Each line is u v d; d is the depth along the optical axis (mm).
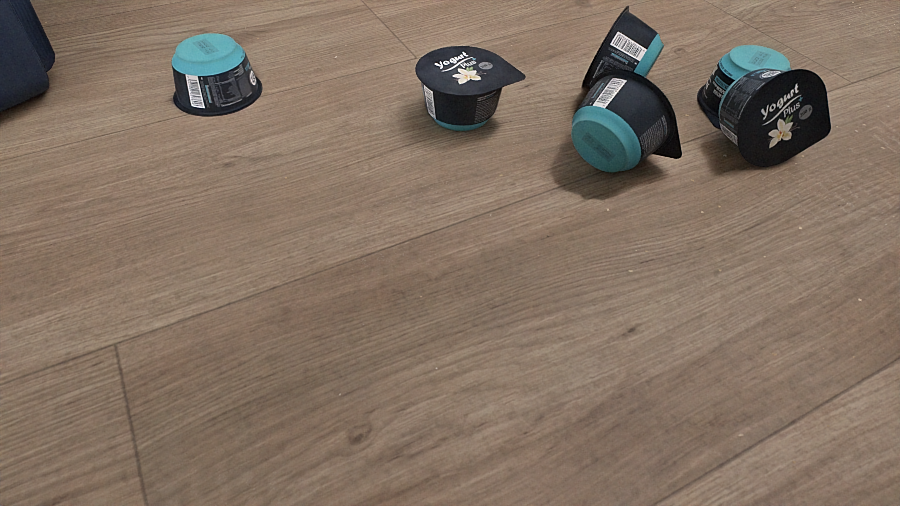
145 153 679
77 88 765
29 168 657
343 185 648
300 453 444
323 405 471
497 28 893
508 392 481
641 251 589
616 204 635
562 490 429
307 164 671
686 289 557
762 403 479
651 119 612
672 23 913
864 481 437
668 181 662
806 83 637
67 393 474
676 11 941
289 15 909
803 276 571
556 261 578
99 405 467
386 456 443
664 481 435
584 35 883
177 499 420
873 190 658
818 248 596
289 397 475
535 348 510
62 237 588
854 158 696
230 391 477
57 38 850
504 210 625
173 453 442
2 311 526
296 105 748
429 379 488
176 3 929
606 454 448
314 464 438
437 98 680
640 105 608
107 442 447
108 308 531
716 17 929
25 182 642
